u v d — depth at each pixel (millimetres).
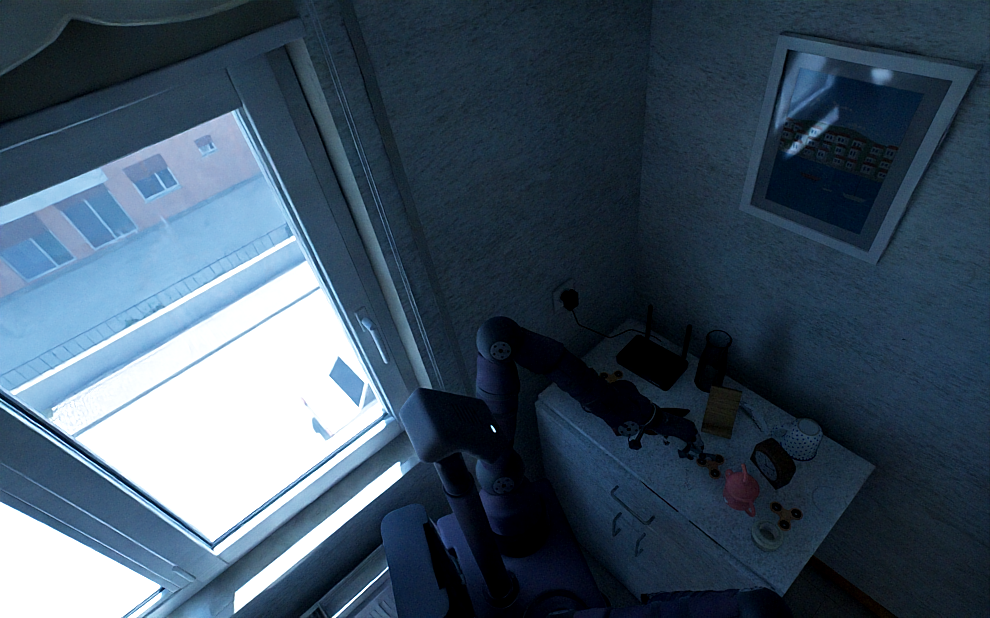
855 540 1871
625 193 1654
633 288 2008
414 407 753
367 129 974
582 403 1205
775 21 1134
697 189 1532
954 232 1108
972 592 1620
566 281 1667
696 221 1601
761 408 1576
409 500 1686
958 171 1045
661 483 1461
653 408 1311
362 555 1660
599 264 1757
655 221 1729
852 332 1414
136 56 688
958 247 1118
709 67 1299
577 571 1287
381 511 1611
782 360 1653
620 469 1525
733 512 1385
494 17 1036
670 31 1322
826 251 1340
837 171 1196
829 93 1120
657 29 1345
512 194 1316
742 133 1331
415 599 986
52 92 654
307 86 923
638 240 1841
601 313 1934
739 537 1342
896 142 1080
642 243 1835
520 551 1316
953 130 1015
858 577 1976
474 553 1061
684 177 1542
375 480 1538
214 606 1355
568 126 1331
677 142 1492
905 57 990
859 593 2016
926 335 1271
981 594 1600
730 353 1812
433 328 1363
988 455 1331
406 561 1035
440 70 1014
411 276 1225
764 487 1419
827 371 1547
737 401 1497
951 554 1594
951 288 1172
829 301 1413
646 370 1675
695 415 1588
